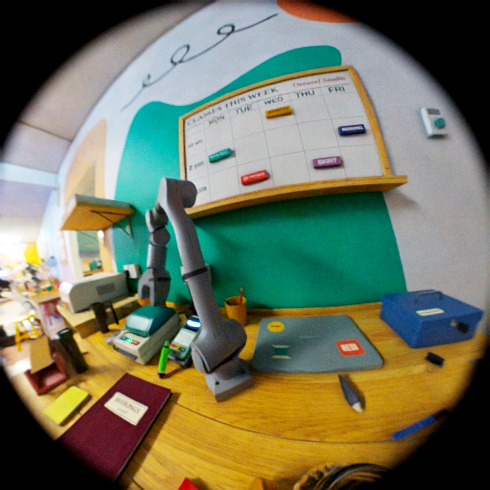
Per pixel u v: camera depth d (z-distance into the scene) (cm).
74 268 137.6
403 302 25.1
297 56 30.9
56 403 11.5
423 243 30.3
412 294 26.7
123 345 27.9
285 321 41.7
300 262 45.8
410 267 33.0
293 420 14.5
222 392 19.5
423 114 21.0
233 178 47.4
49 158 105.6
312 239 43.5
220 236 53.6
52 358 17.1
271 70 35.5
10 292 83.5
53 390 14.0
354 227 38.4
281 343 32.0
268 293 51.0
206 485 7.0
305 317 41.6
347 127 31.2
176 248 61.4
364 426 10.4
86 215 51.9
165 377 24.7
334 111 32.2
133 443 9.9
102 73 54.6
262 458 10.0
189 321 39.4
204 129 47.6
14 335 74.8
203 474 8.2
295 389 20.0
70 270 143.8
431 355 14.1
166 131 54.8
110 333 40.7
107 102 71.5
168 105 52.4
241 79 39.8
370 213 35.9
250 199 39.9
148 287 41.9
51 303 157.4
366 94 27.5
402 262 33.9
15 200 130.6
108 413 13.2
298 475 7.4
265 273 50.2
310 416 14.5
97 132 79.1
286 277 48.0
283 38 29.8
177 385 22.8
